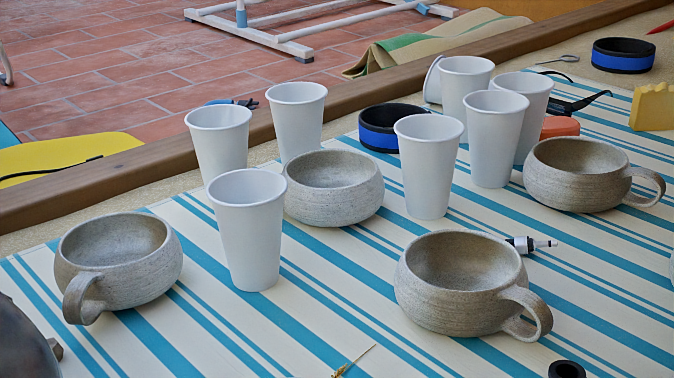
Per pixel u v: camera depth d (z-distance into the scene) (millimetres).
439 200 893
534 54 1477
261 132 1117
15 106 1744
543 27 1541
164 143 1071
